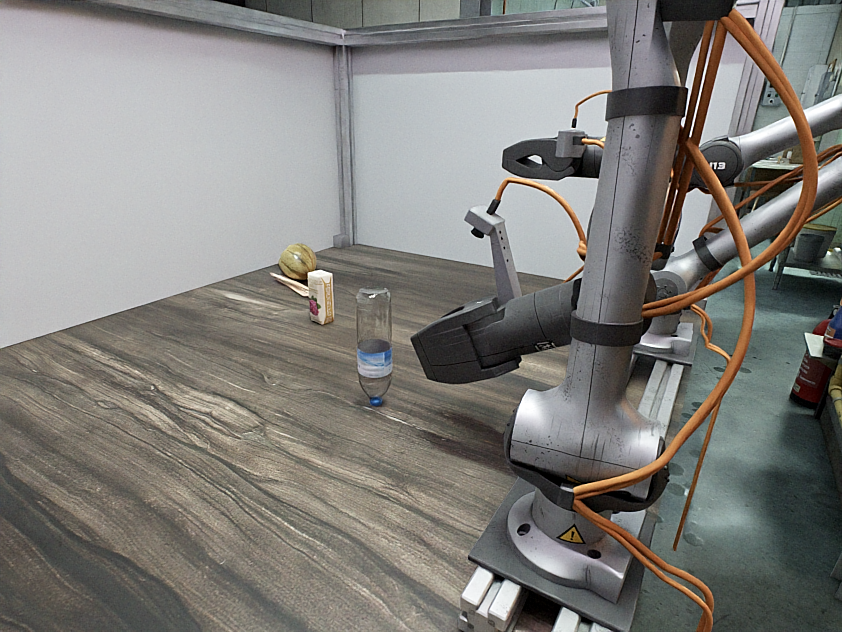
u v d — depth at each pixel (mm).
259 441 650
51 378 794
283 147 1341
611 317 352
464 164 1358
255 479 583
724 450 1931
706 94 316
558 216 1268
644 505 373
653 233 337
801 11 5597
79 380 789
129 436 655
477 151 1326
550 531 417
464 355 574
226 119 1176
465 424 693
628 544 388
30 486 565
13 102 827
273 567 470
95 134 944
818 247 3625
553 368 851
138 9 934
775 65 284
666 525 1570
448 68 1294
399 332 982
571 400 383
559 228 1277
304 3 1585
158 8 952
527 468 437
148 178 1049
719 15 288
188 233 1157
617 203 332
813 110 645
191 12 1008
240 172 1242
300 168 1410
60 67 872
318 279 971
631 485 362
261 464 608
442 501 554
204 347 907
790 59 5779
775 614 1289
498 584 418
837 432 1851
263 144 1283
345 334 969
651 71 304
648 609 1299
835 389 1769
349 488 571
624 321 352
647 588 1358
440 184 1416
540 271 1342
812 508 1645
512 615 399
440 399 753
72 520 519
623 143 322
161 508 537
